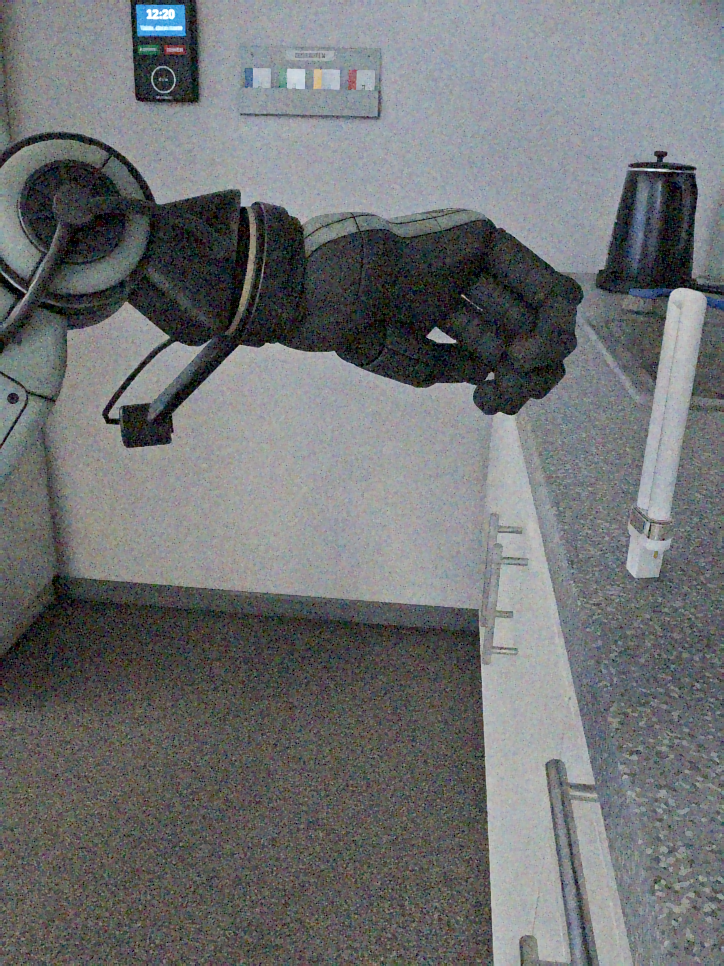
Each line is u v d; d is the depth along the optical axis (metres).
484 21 1.634
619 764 0.322
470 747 1.708
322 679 1.917
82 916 1.296
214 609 2.186
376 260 0.375
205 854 1.424
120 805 1.525
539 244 1.780
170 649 2.012
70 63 1.741
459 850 1.450
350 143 1.744
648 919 0.266
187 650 2.010
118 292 0.337
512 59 1.654
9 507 1.910
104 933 1.269
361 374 1.925
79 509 2.130
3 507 1.883
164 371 1.971
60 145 0.322
